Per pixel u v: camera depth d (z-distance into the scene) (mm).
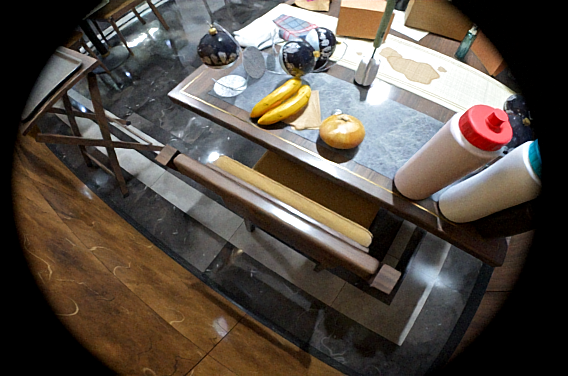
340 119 450
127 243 849
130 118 1555
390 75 583
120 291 498
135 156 1417
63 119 1621
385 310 992
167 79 1693
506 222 331
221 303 878
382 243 1118
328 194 740
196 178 368
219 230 1194
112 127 1534
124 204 1286
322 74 595
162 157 372
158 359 355
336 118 458
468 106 531
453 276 1025
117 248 735
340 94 562
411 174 384
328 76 590
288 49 469
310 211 408
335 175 475
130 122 1523
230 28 1924
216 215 1228
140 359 325
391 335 945
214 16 2036
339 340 955
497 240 397
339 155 494
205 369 408
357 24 609
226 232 1188
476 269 1026
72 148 1488
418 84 566
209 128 1468
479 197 326
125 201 1293
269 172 787
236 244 1160
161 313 526
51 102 679
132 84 1705
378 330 959
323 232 310
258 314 981
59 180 958
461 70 586
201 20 2023
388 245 1112
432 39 649
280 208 328
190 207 1255
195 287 875
